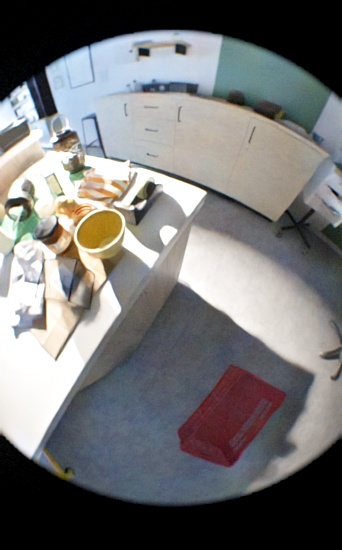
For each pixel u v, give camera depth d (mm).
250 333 959
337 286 1139
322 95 349
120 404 729
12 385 176
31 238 331
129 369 836
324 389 720
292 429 602
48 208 347
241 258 1195
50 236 248
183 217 374
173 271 700
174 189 418
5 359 199
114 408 712
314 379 777
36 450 113
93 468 442
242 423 672
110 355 419
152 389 791
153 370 844
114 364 543
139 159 1506
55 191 384
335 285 1143
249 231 1318
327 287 1129
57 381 206
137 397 761
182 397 776
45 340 234
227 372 834
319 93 352
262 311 1025
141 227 356
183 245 600
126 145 1391
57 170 476
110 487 360
